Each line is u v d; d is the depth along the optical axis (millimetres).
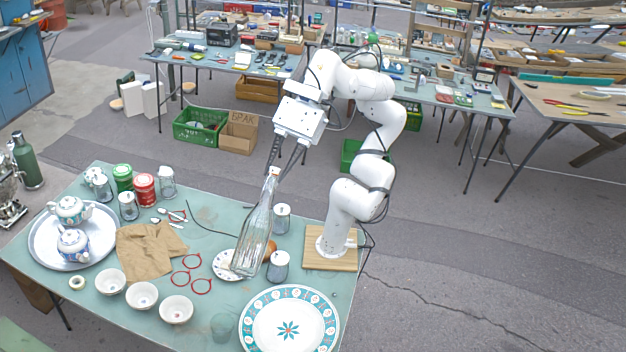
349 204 1072
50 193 1948
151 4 3369
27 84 3898
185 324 1089
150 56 2981
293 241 1331
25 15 3623
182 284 1232
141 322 1110
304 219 1417
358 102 1152
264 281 1197
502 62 2121
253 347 953
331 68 849
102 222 1526
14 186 1699
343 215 1130
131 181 1631
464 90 2045
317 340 943
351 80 872
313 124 820
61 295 1226
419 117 2845
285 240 1342
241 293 1169
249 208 1515
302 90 817
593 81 1856
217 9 5376
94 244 1424
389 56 2513
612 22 2828
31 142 3445
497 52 2169
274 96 3615
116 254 1377
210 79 4167
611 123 1550
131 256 1352
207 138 3103
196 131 3298
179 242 1401
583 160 2195
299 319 1033
